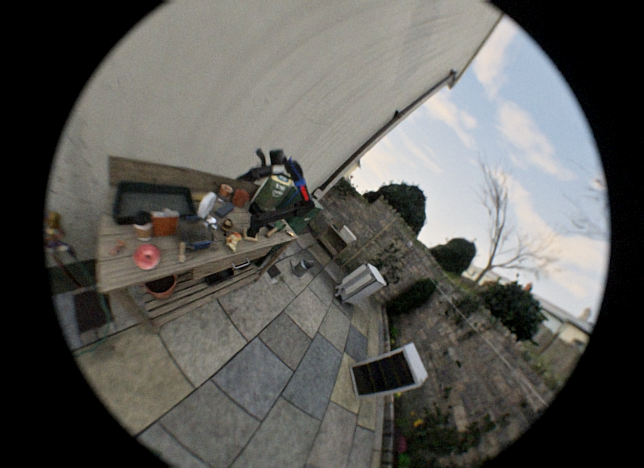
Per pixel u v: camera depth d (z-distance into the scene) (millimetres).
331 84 554
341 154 1436
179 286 590
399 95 950
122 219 145
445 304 2105
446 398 578
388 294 3424
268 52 236
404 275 3232
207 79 199
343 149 1366
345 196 3556
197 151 412
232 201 771
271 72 331
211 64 160
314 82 493
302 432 362
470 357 827
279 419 402
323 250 3443
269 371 722
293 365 900
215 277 886
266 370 714
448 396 583
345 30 229
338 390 880
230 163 623
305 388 752
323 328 1547
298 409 542
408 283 3206
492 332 809
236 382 491
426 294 2562
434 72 713
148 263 195
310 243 3175
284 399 573
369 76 594
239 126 481
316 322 1554
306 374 886
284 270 1879
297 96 529
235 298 1037
